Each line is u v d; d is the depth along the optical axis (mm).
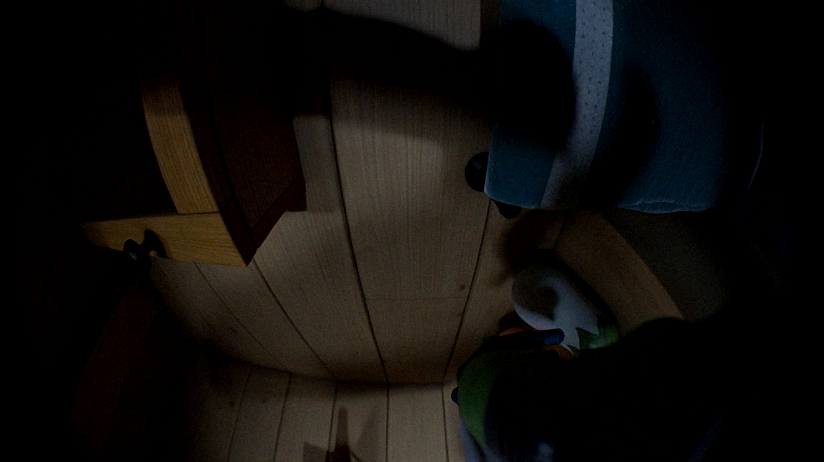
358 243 283
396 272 313
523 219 266
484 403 64
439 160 224
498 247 291
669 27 52
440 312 372
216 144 103
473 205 254
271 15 121
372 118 199
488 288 339
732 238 143
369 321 392
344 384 604
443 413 529
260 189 151
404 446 446
